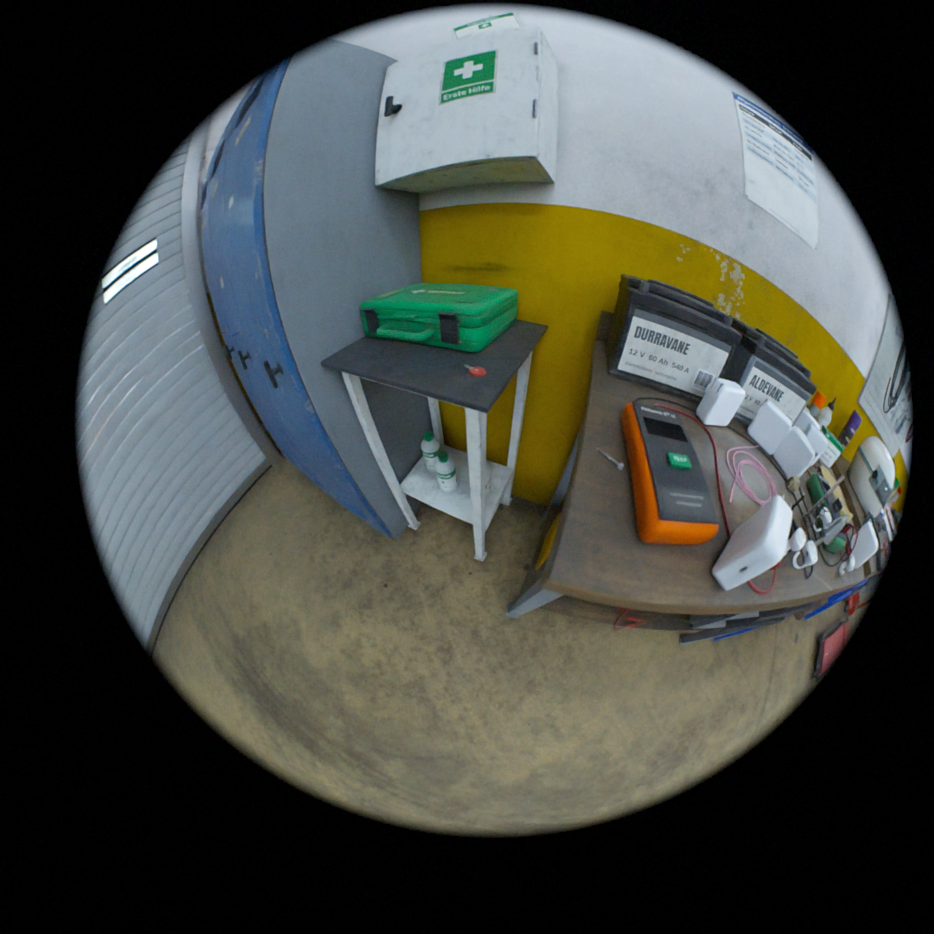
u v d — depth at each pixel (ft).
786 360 0.794
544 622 2.399
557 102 0.635
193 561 1.540
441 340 1.490
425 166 0.980
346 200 1.035
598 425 1.042
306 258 1.031
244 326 1.286
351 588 2.522
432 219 1.770
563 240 1.556
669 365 1.201
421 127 0.741
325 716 0.800
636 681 1.483
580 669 1.813
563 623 2.368
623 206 1.173
